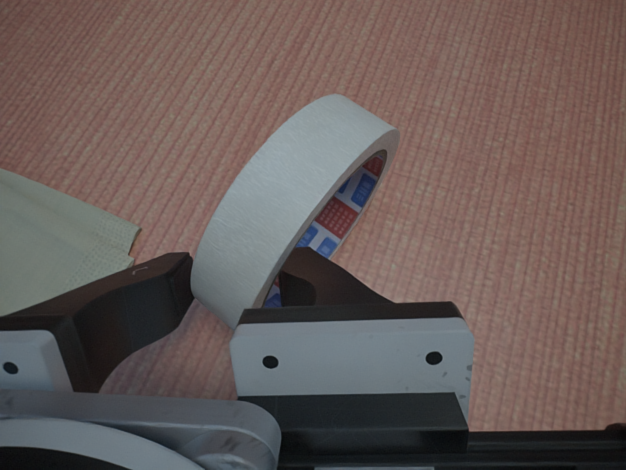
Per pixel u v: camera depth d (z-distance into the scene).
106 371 0.114
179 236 0.209
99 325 0.112
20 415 0.054
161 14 0.261
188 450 0.052
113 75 0.244
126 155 0.225
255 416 0.056
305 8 0.263
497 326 0.193
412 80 0.243
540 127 0.232
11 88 0.241
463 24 0.258
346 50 0.251
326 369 0.071
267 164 0.113
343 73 0.245
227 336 0.192
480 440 0.067
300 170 0.112
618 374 0.186
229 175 0.221
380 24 0.258
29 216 0.206
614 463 0.062
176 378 0.185
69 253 0.200
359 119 0.127
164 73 0.245
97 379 0.110
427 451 0.066
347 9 0.263
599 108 0.236
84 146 0.227
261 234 0.111
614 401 0.182
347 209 0.191
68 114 0.235
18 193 0.210
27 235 0.204
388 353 0.069
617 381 0.185
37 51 0.251
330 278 0.113
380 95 0.239
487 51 0.251
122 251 0.203
